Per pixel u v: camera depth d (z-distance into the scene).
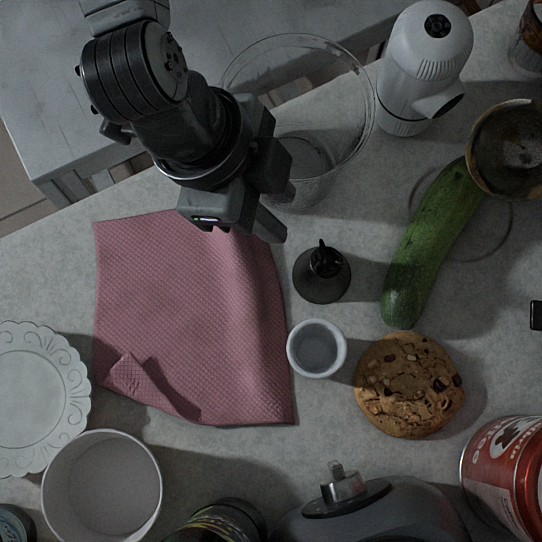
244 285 0.657
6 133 1.657
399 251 0.653
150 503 0.631
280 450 0.647
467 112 0.709
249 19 0.760
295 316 0.670
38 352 0.645
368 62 0.937
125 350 0.662
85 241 0.684
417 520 0.511
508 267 0.680
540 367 0.662
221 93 0.418
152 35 0.344
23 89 0.745
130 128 0.447
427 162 0.699
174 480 0.642
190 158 0.400
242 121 0.407
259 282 0.665
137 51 0.340
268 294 0.671
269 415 0.644
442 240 0.646
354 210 0.690
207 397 0.654
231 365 0.659
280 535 0.565
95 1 0.357
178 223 0.685
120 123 0.368
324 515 0.548
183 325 0.667
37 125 0.737
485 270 0.679
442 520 0.518
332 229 0.686
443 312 0.671
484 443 0.599
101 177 1.491
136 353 0.662
